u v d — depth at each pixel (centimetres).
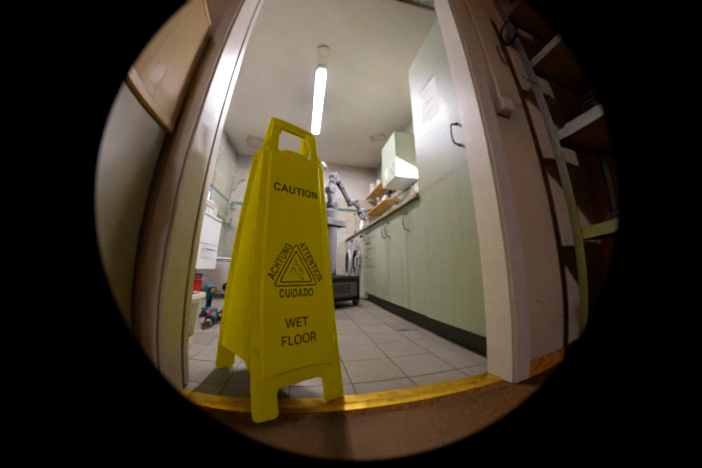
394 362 87.7
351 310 205.2
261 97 273.8
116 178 40.1
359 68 233.1
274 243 66.5
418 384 68.4
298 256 70.2
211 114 71.1
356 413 52.8
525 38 123.0
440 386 66.0
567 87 98.9
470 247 100.1
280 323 58.6
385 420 49.4
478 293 92.1
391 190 341.3
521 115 96.7
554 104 107.5
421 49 160.6
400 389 65.6
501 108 89.9
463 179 108.6
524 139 92.3
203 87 65.5
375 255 239.9
